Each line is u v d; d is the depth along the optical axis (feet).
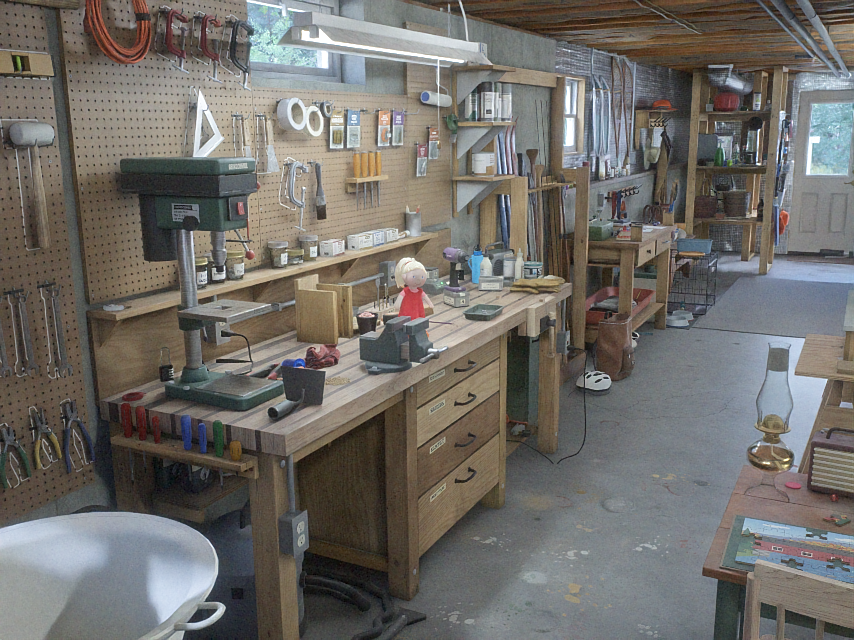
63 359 7.635
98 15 7.452
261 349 10.042
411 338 8.910
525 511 12.380
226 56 9.347
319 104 10.988
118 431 8.223
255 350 10.000
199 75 9.005
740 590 6.070
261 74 10.659
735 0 14.001
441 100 13.544
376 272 12.700
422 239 13.195
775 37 20.139
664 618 9.658
